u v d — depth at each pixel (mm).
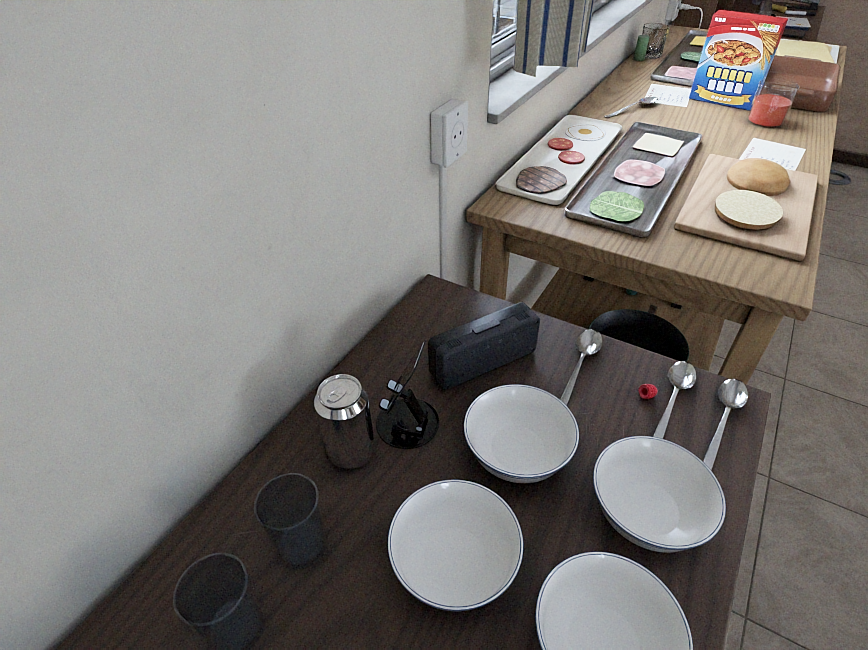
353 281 854
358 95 716
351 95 704
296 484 716
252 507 692
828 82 1603
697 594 607
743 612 1344
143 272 529
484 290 1249
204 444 685
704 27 2224
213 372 656
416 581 607
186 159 528
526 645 572
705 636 576
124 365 545
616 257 995
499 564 620
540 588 563
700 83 1503
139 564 657
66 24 403
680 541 637
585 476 719
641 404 807
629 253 989
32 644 562
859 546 1463
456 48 888
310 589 616
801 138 1339
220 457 720
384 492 705
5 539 498
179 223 545
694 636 576
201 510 690
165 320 570
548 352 890
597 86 1625
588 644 565
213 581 624
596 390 828
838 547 1461
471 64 949
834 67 1586
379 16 700
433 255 1071
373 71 726
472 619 591
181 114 507
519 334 836
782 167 1133
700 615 591
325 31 628
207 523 677
